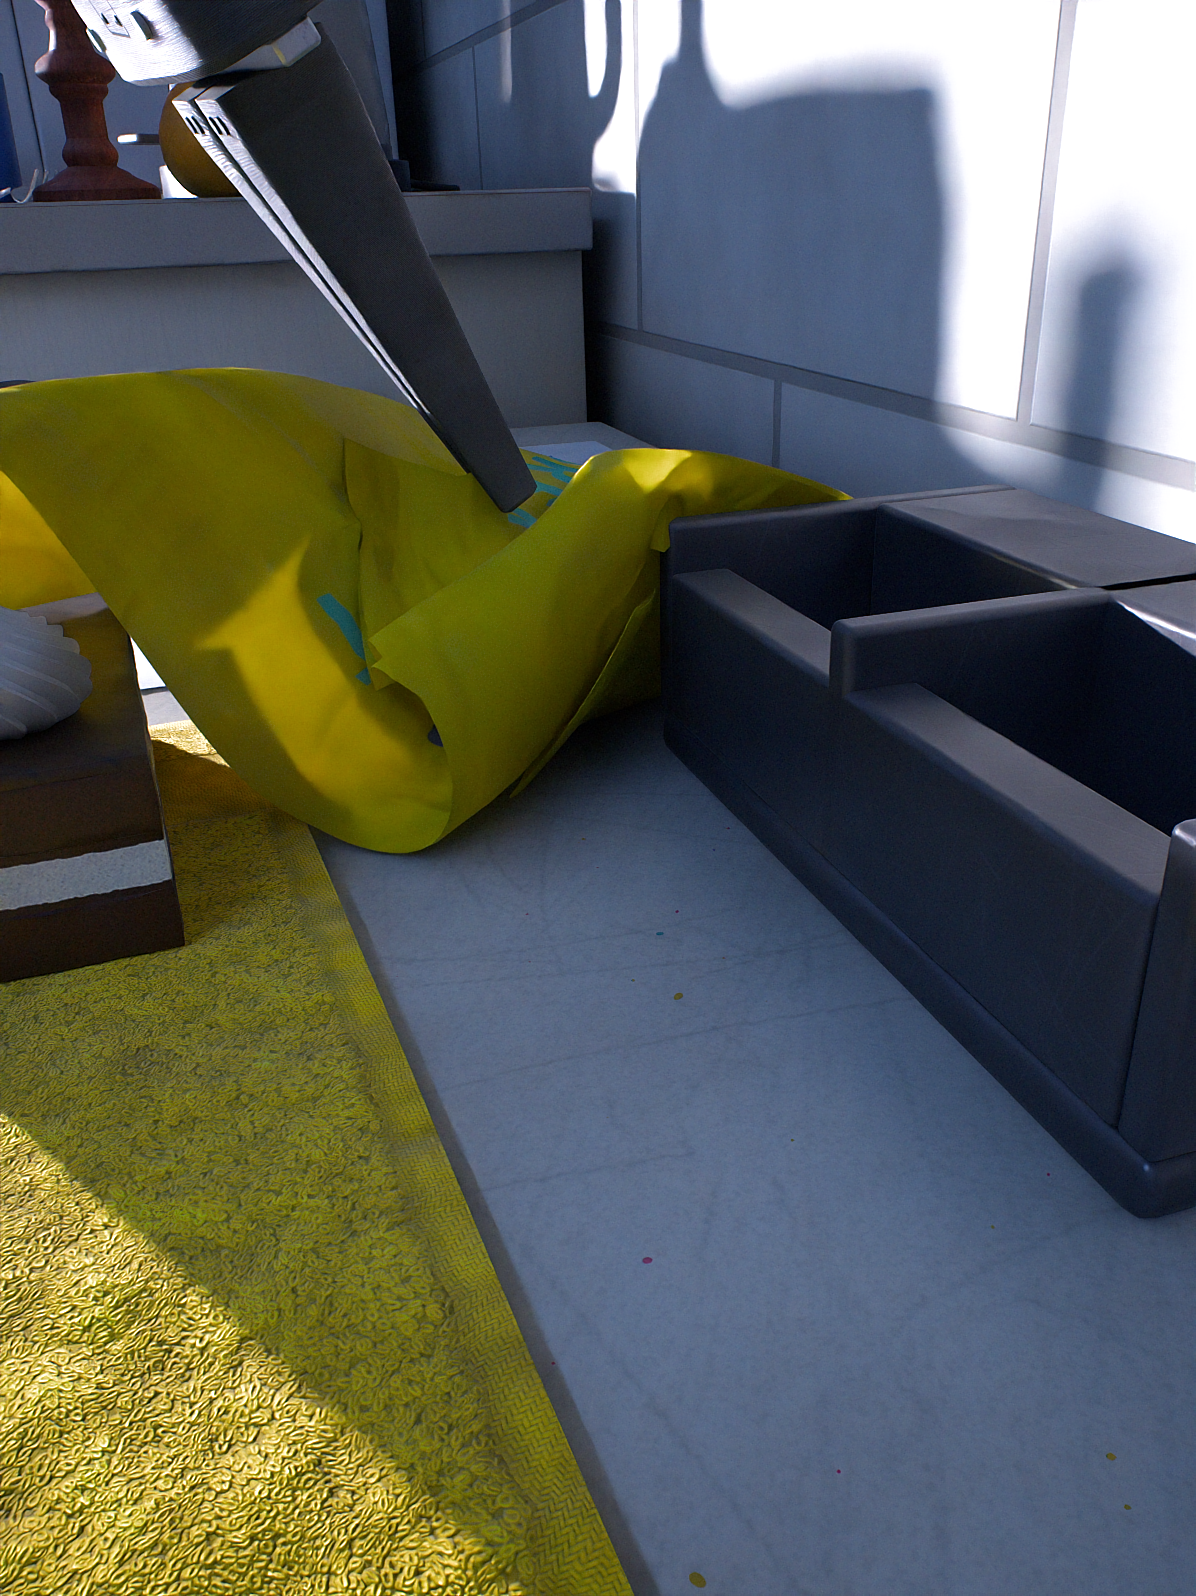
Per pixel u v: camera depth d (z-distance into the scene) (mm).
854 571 331
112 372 772
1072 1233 180
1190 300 377
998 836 196
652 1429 154
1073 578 258
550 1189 191
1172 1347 162
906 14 488
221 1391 156
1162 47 372
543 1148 200
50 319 751
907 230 510
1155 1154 174
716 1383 159
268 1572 135
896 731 221
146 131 1169
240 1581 134
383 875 282
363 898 273
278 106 294
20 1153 196
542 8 891
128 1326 165
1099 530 293
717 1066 217
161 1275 173
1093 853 177
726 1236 182
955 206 477
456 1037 227
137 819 235
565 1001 236
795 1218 185
